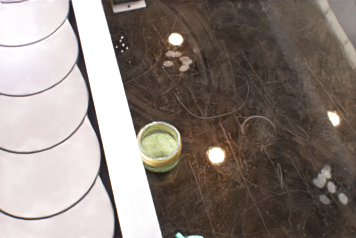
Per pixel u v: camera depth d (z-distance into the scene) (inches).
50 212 13.14
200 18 33.75
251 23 33.73
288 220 26.17
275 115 29.74
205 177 27.29
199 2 34.57
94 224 13.02
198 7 34.31
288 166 27.91
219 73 31.26
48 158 14.00
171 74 31.03
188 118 29.32
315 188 27.25
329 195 27.06
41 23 16.73
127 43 32.23
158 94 30.16
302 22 34.02
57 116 14.77
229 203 26.52
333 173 27.81
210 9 34.26
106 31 16.48
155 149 27.09
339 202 26.87
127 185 13.51
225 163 27.82
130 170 13.76
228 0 34.82
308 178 27.56
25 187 13.49
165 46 32.25
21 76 15.50
